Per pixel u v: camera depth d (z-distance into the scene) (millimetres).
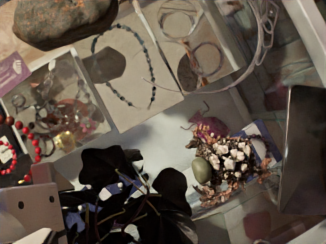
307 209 446
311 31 461
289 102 444
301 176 445
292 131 444
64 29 383
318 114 446
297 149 445
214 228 446
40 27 390
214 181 424
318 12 455
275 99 1321
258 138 687
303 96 445
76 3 387
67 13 383
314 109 446
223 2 1358
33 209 305
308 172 446
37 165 366
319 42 456
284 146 447
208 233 445
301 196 445
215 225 446
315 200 446
